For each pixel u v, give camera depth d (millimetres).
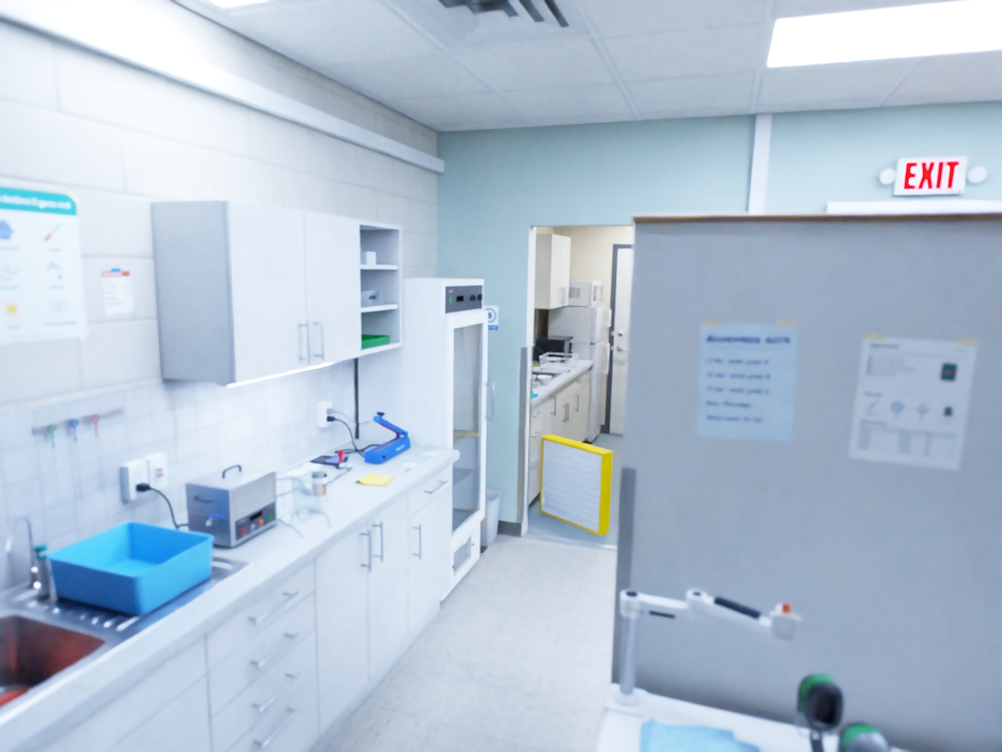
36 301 1843
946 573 1453
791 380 1501
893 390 1436
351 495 2635
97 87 1974
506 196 4168
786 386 1507
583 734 2579
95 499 2055
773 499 1553
